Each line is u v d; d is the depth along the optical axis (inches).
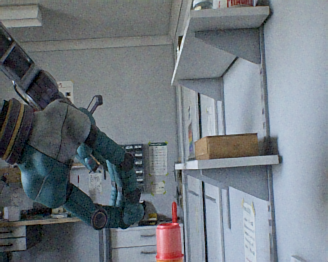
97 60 160.66
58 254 154.39
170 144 159.28
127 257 138.54
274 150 38.37
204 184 102.93
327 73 26.59
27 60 37.45
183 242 139.67
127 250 138.72
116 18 139.58
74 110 23.84
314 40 28.42
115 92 159.98
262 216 43.36
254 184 39.44
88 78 159.98
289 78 33.64
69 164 22.47
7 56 35.74
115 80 160.34
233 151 36.47
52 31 147.97
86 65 160.34
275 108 37.60
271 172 39.28
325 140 27.28
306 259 31.45
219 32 40.46
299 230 32.70
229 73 57.51
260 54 40.62
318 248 29.10
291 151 33.83
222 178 39.36
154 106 160.17
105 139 24.10
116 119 159.18
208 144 36.34
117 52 161.23
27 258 153.82
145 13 136.86
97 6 128.43
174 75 59.26
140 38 160.34
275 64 37.11
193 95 108.66
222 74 62.35
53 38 155.59
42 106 38.17
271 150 39.30
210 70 57.46
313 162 29.40
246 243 50.88
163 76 161.23
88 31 150.51
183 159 137.35
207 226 100.39
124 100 159.88
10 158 22.08
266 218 41.89
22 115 22.09
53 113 23.30
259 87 42.62
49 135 22.26
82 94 159.40
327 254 27.65
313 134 29.21
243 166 39.53
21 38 153.17
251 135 36.72
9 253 153.70
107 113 159.22
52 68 159.71
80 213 25.17
